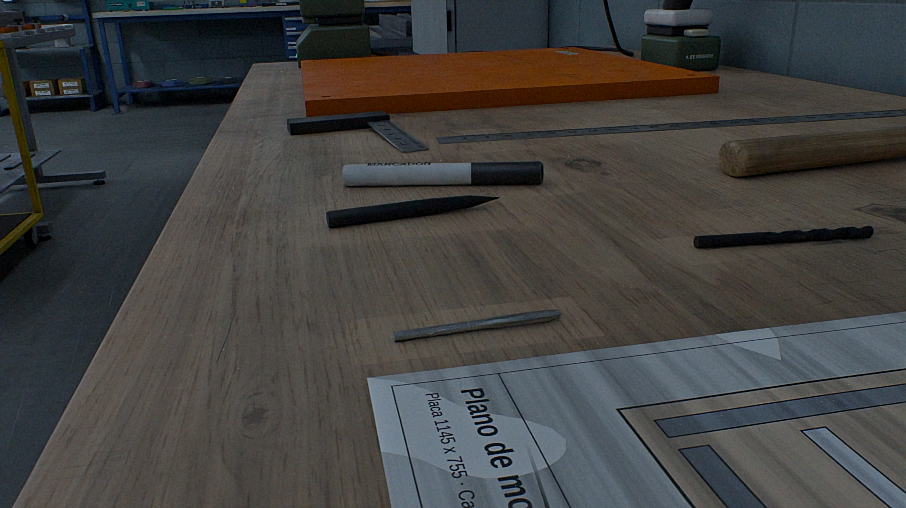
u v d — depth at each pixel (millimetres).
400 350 283
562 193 485
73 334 2384
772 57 1038
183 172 4501
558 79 892
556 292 331
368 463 216
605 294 327
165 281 359
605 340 285
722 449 217
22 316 2532
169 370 274
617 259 367
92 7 7129
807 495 196
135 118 6543
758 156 495
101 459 222
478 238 405
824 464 209
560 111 791
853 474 204
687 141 626
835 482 201
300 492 205
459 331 294
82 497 206
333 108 798
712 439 222
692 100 833
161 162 4790
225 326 308
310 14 1297
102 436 234
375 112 746
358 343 290
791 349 272
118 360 282
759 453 214
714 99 835
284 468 215
